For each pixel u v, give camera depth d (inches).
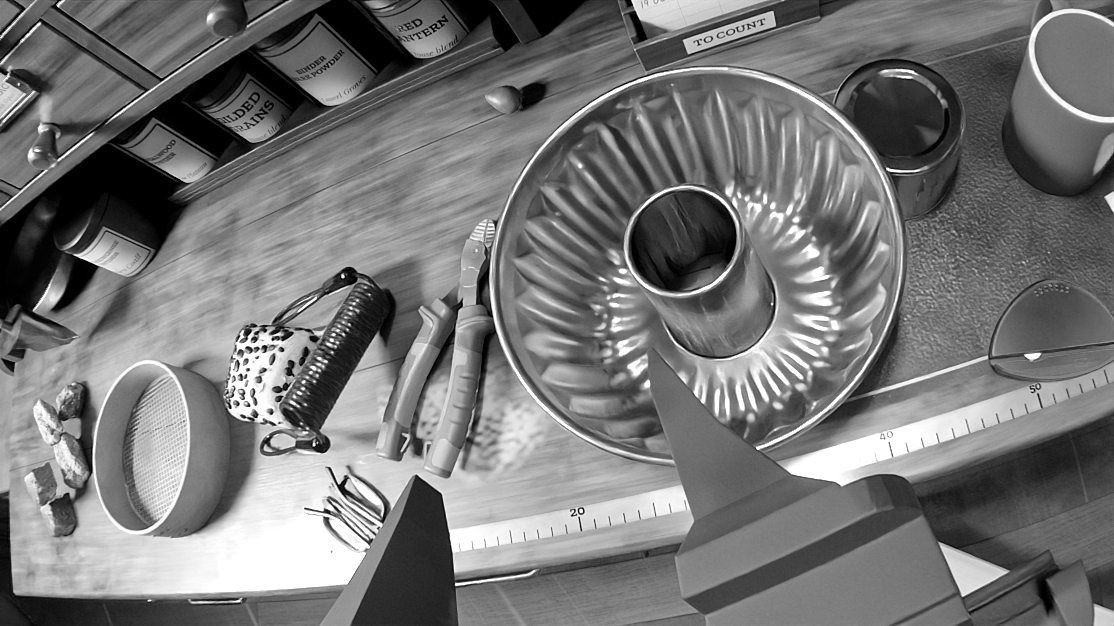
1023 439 13.80
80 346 27.85
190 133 24.21
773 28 19.03
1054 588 2.46
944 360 15.07
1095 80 11.85
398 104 23.97
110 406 23.29
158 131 23.04
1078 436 40.69
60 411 25.38
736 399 16.64
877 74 15.03
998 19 16.79
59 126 16.12
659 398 5.27
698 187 13.59
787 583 2.93
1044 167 14.22
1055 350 13.78
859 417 15.49
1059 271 14.46
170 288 26.05
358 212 23.09
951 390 14.81
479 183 21.53
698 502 4.06
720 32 18.94
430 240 21.57
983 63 16.65
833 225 16.28
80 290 29.15
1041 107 12.75
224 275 24.87
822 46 18.65
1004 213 15.41
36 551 25.59
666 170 18.07
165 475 23.21
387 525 6.27
